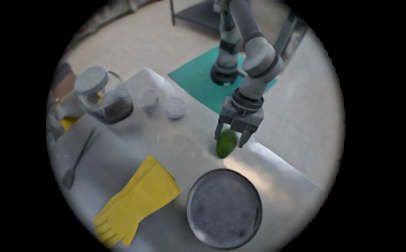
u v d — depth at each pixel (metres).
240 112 0.282
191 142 0.448
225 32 0.507
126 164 0.415
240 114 0.287
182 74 0.822
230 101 0.302
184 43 2.207
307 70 1.926
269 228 0.327
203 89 0.764
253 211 0.343
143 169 0.403
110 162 0.417
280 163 0.411
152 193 0.362
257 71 0.216
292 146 1.356
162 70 1.897
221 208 0.350
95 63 2.041
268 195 0.369
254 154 0.427
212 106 0.709
